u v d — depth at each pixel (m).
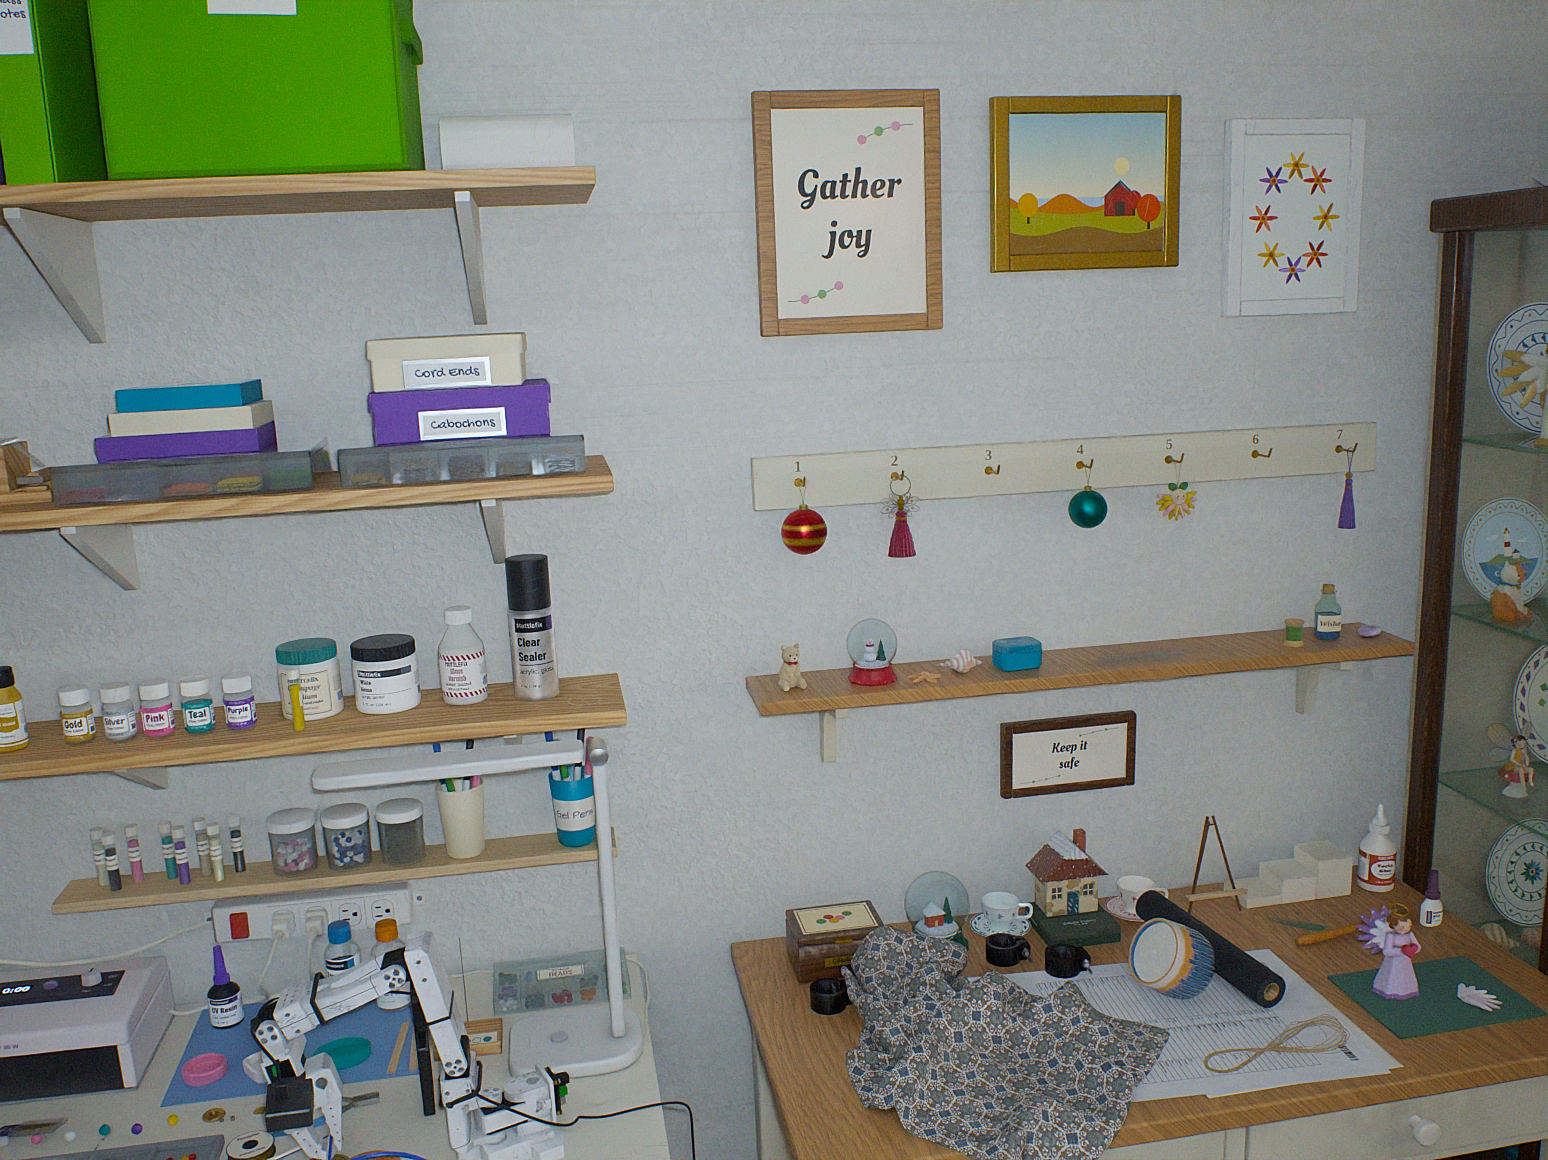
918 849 1.859
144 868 1.674
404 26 1.353
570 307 1.629
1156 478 1.791
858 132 1.633
